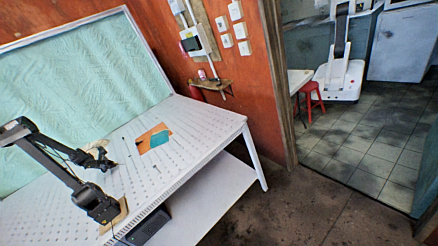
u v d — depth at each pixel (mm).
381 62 2021
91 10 2052
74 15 1979
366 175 1357
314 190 1410
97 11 2087
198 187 1592
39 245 824
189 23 1408
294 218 1300
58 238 815
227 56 1311
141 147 1243
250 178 1463
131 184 943
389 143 1497
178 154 1008
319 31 2332
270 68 1038
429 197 908
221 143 952
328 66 2005
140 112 1879
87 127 1620
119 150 1343
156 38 2236
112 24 1515
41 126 1423
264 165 1798
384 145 1499
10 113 1305
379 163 1394
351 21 2010
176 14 1376
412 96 1815
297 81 1498
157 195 808
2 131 624
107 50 1546
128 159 1177
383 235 1049
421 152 1345
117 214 771
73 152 937
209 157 928
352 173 1408
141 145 1269
